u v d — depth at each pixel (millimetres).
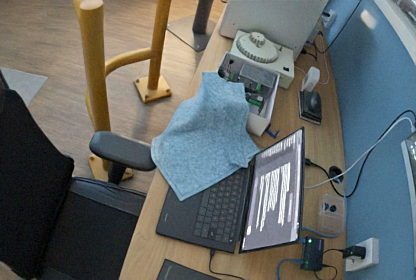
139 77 1981
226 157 799
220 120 819
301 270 682
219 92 832
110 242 846
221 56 1090
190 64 2177
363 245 623
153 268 611
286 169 659
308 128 980
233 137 846
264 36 1054
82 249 804
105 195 918
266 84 942
